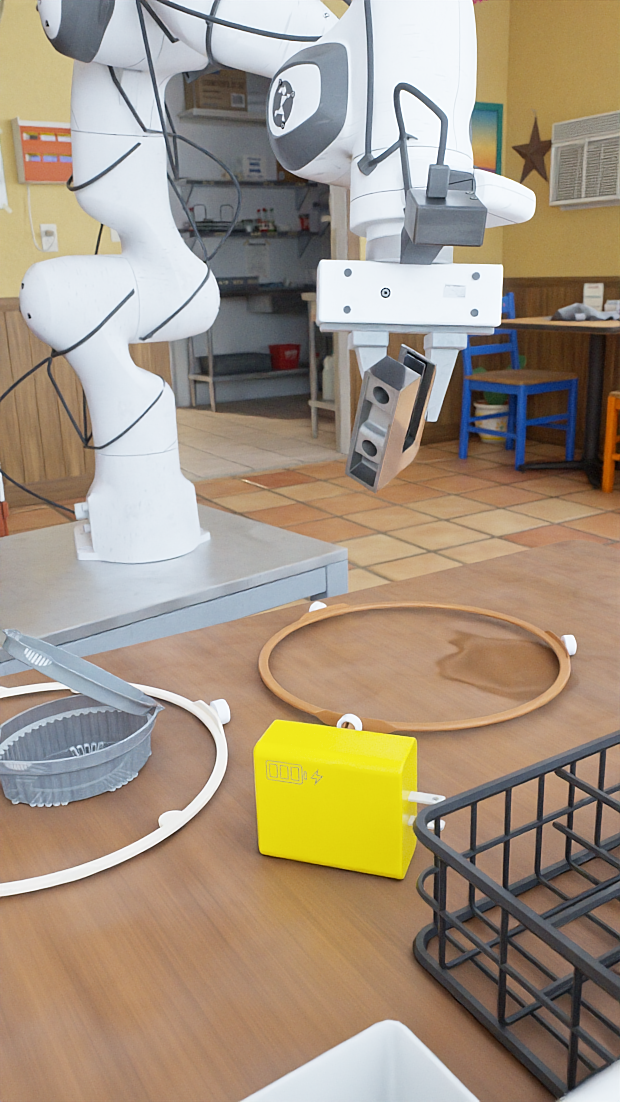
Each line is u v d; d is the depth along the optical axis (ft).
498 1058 1.062
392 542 11.628
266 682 1.986
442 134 1.717
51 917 1.317
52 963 1.229
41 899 1.355
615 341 15.871
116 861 1.415
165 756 1.745
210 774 1.677
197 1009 1.145
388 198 2.078
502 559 2.845
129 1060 1.074
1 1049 1.095
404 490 14.300
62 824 1.539
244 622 2.398
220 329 24.027
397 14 2.025
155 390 3.853
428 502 13.548
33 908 1.337
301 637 2.289
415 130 2.050
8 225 13.007
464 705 1.911
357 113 2.140
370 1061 0.893
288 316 24.987
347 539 11.865
